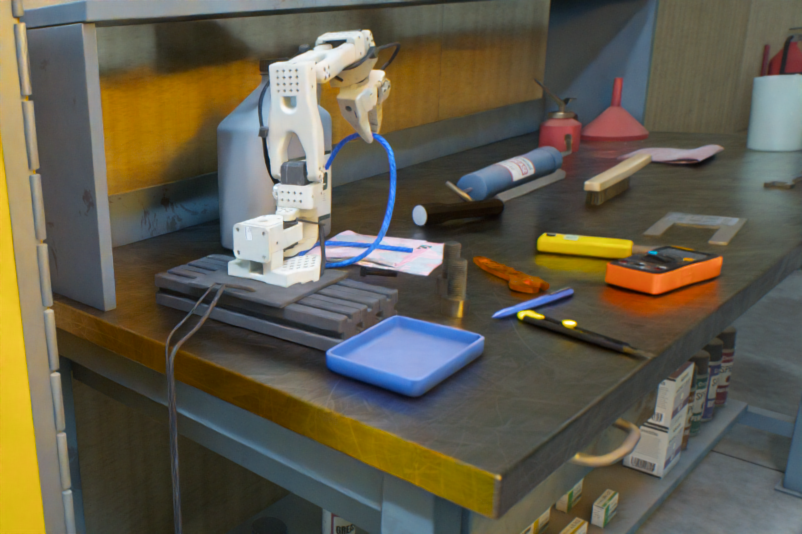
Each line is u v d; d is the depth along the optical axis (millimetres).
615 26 1936
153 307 973
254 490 1695
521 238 1134
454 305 856
